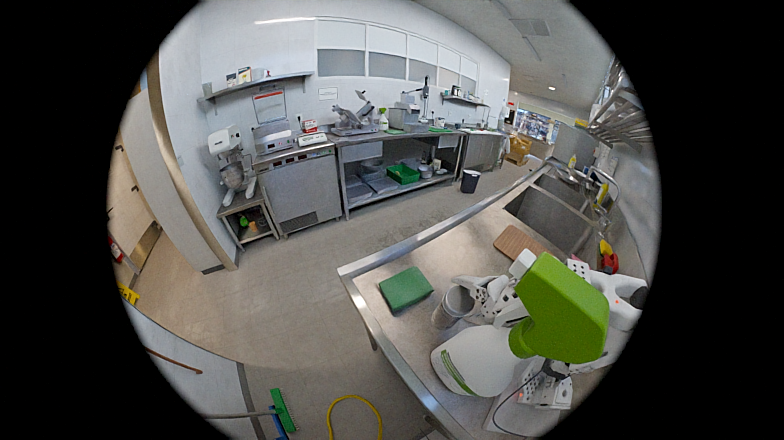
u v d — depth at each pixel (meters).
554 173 1.094
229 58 0.806
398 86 2.016
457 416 0.117
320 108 1.700
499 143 2.924
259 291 1.106
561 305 0.051
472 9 1.132
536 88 3.928
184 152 0.666
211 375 0.286
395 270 0.382
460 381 0.126
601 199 0.559
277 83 1.278
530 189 0.806
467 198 2.384
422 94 2.264
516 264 0.087
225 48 0.708
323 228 1.819
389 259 0.404
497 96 3.209
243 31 0.705
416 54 1.863
